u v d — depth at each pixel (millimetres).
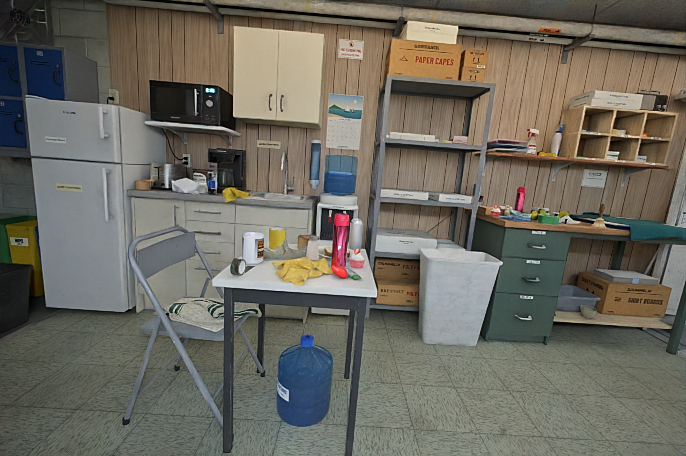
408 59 2159
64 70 2206
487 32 2400
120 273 2115
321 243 2327
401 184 2673
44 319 2072
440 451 1304
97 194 2019
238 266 1088
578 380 1863
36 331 1932
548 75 2528
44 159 1978
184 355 1213
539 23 2224
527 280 2104
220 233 2120
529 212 2558
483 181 2675
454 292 2046
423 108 2564
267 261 1305
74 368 1630
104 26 2432
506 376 1847
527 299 2167
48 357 1700
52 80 2217
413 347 2083
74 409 1372
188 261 2195
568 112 2495
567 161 2486
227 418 1195
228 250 2184
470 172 2661
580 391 1763
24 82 2218
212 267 2205
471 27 2356
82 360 1698
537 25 2230
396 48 2145
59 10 2409
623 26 2469
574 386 1803
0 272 2013
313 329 2215
